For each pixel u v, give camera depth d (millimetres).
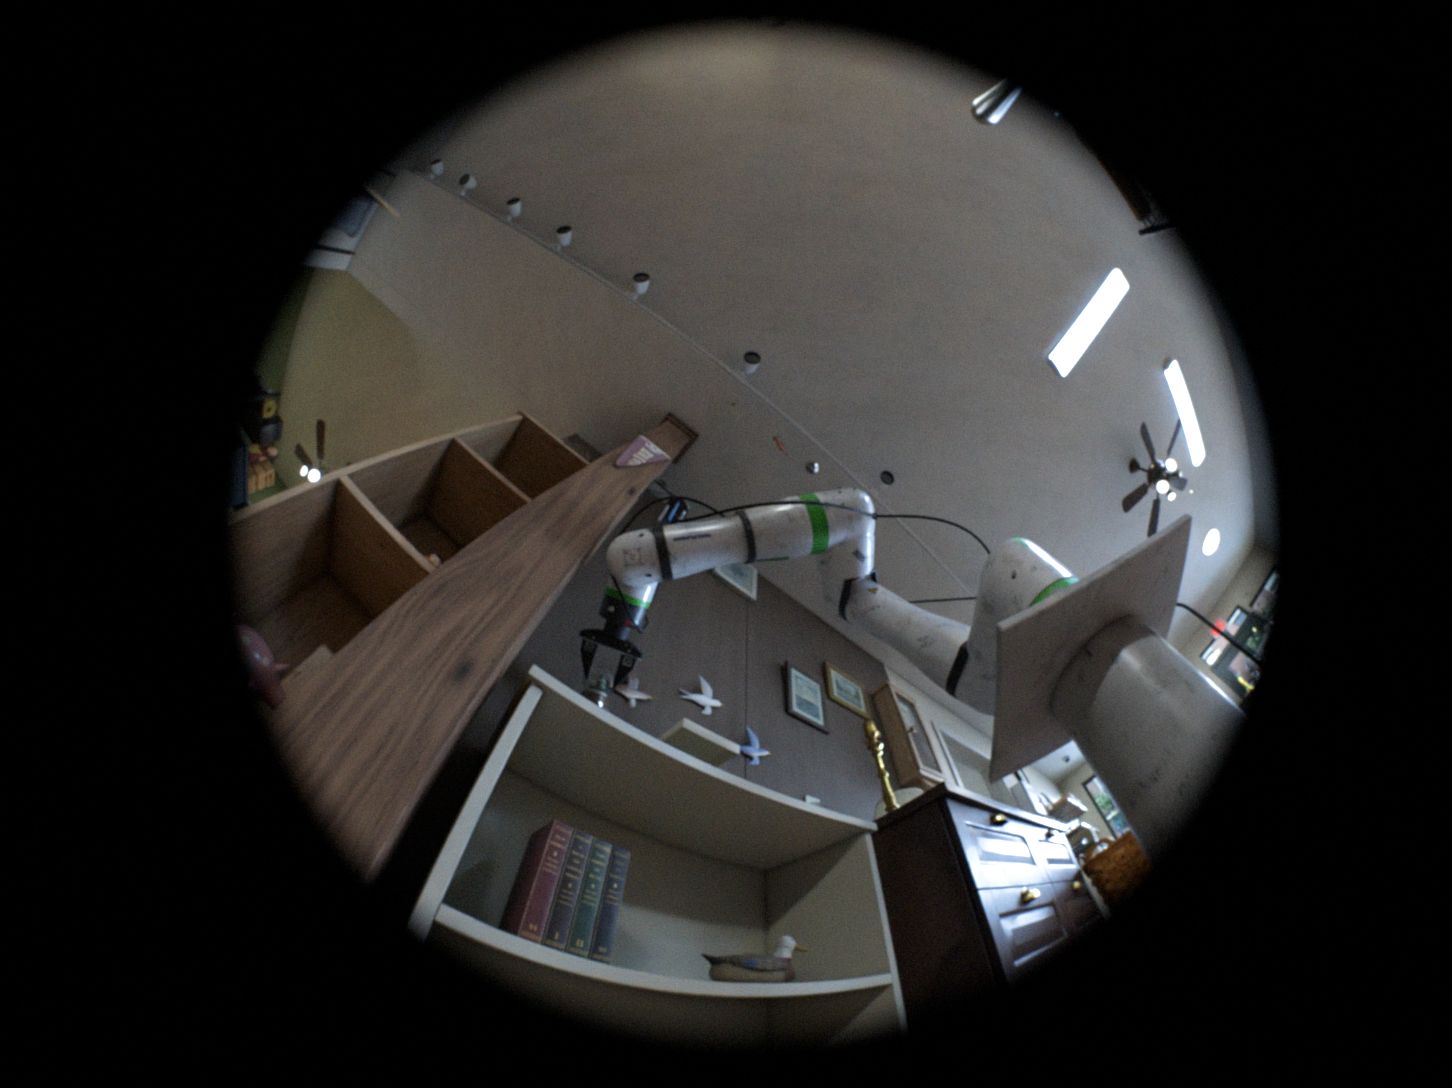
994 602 467
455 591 408
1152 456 1885
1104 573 261
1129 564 257
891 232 1740
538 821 522
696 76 1250
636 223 1723
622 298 1730
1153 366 1892
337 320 1789
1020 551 466
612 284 1875
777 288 1911
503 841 441
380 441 2273
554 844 358
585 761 536
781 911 596
